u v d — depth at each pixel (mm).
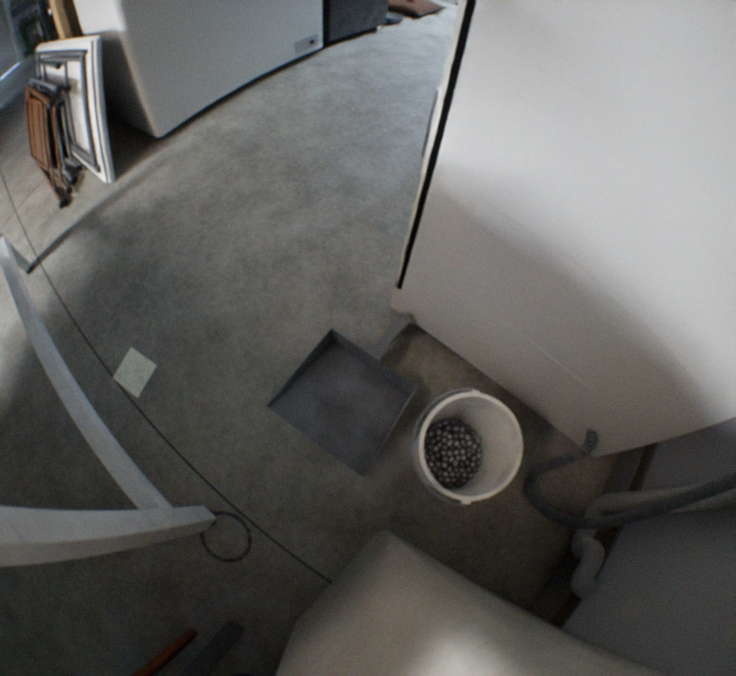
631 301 405
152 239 972
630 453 746
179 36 808
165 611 613
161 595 629
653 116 212
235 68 1127
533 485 749
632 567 475
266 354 863
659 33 135
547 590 659
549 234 432
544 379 692
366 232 1002
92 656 501
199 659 409
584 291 458
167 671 537
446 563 707
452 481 752
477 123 371
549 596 632
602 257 394
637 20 141
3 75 2345
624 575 479
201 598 641
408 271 729
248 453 779
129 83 862
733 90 113
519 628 192
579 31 195
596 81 229
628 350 468
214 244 970
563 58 233
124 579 629
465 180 458
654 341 414
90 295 898
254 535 712
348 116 1205
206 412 805
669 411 475
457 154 430
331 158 1109
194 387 824
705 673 111
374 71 1361
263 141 1137
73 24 681
